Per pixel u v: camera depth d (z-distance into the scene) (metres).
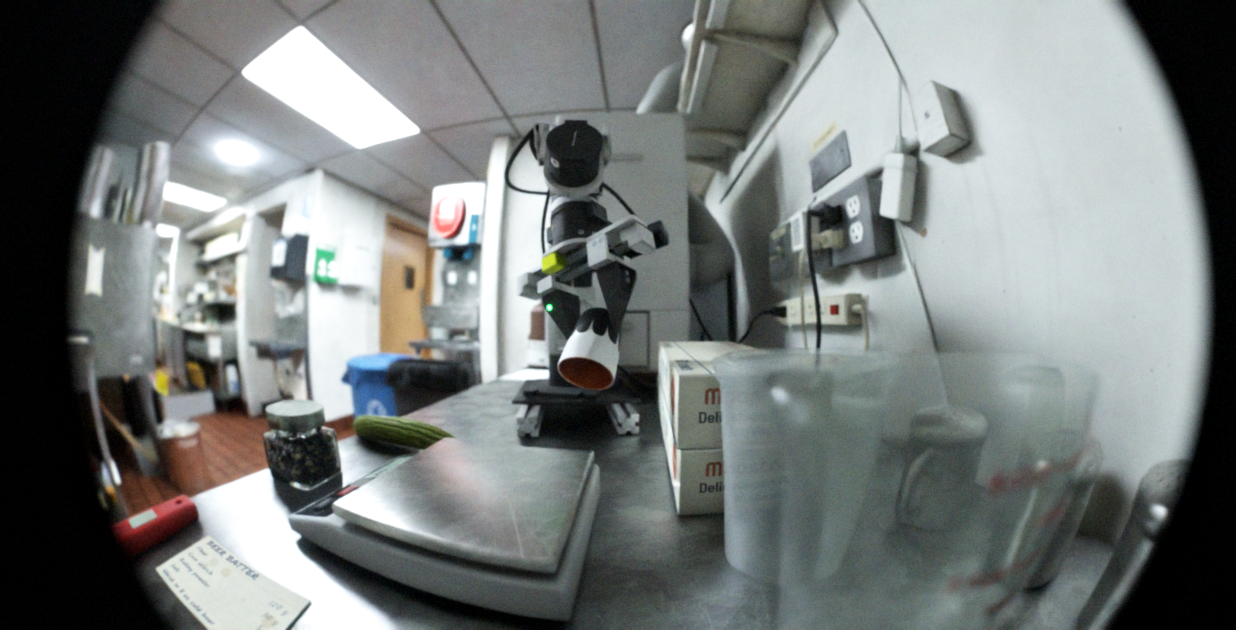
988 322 0.242
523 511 0.182
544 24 1.115
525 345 2.076
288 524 0.142
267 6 0.425
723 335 1.273
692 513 0.263
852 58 0.423
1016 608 0.056
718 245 1.043
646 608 0.152
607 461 0.387
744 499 0.263
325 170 2.015
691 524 0.249
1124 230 0.067
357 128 1.607
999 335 0.225
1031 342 0.182
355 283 2.427
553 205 0.380
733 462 0.265
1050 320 0.159
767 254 0.948
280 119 1.173
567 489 0.217
